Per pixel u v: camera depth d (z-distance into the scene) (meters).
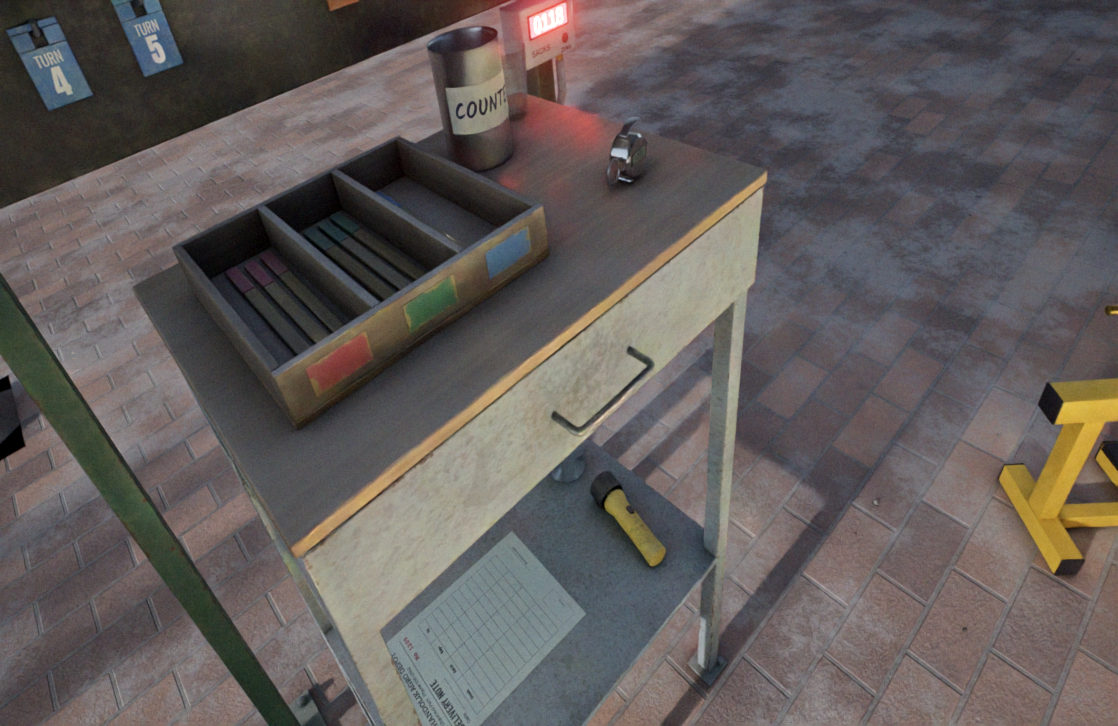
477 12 0.983
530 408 0.571
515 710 0.955
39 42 0.645
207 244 0.680
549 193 0.750
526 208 0.632
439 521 0.537
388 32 0.895
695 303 0.715
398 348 0.557
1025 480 1.477
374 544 0.492
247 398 0.553
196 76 0.751
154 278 0.728
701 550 1.105
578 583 1.090
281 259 0.705
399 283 0.627
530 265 0.638
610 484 1.162
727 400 0.896
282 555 0.964
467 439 0.526
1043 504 1.385
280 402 0.520
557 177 0.776
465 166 0.814
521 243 0.618
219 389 0.567
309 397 0.511
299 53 0.822
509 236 0.604
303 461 0.490
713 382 0.902
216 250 0.689
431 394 0.525
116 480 0.858
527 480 0.605
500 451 0.562
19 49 0.633
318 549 0.455
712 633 1.223
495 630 1.049
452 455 0.520
